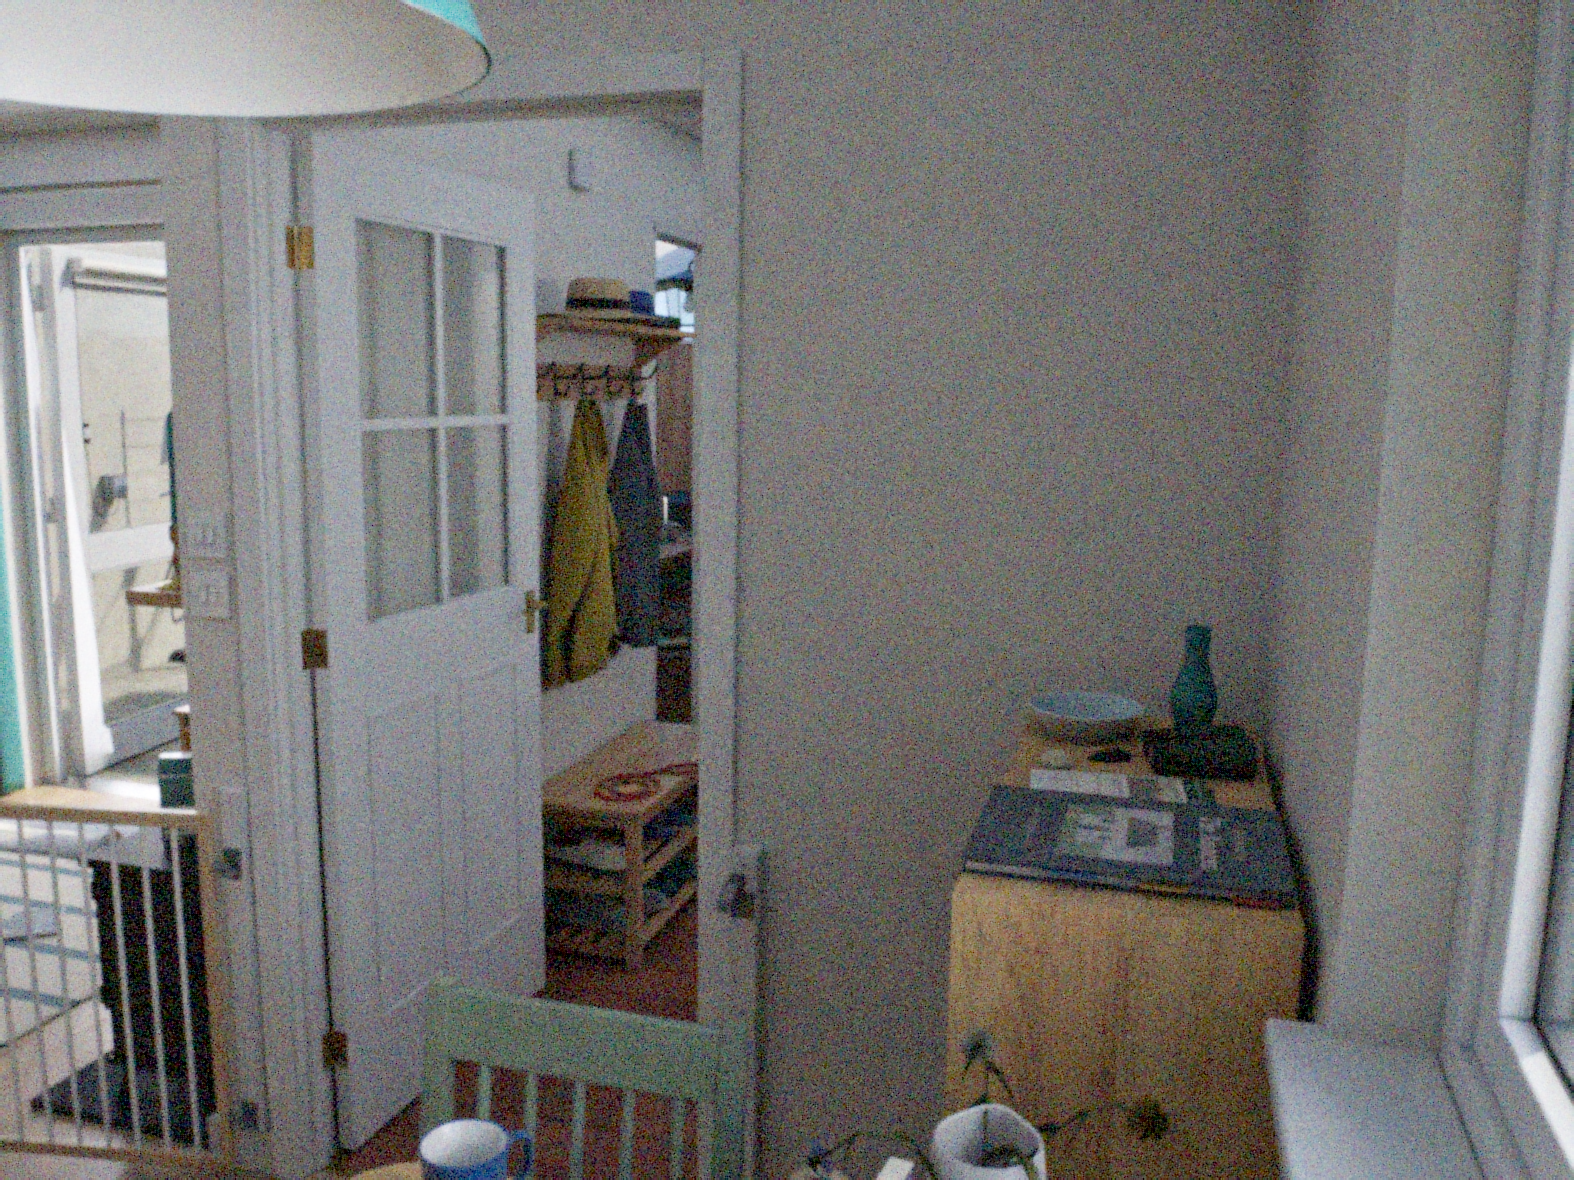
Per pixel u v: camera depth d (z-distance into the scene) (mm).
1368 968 1073
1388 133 1060
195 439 2375
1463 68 957
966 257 1955
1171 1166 1237
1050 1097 1260
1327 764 1221
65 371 4890
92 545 5086
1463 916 1016
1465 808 1034
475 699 3002
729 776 2168
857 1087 2205
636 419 3920
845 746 2121
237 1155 2584
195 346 2345
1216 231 1854
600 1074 1434
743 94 2009
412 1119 2790
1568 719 905
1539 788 917
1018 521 1992
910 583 2052
